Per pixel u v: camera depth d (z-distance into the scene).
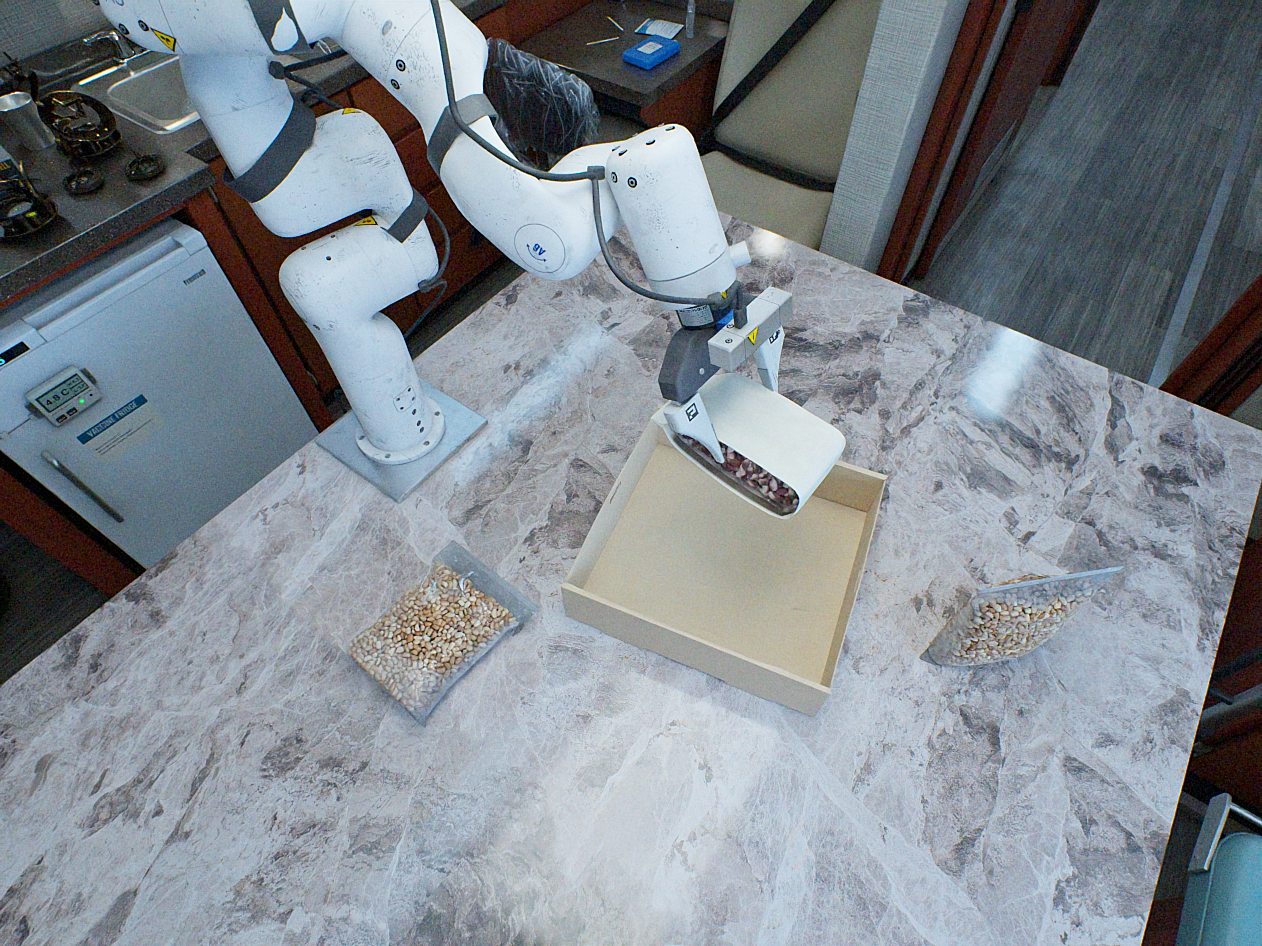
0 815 0.723
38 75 1.613
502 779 0.738
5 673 1.742
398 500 0.937
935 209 2.317
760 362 0.703
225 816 0.720
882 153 1.555
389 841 0.705
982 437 0.999
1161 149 3.072
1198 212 2.799
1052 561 0.881
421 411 0.954
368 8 0.516
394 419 0.922
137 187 1.385
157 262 1.423
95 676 0.809
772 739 0.759
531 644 0.825
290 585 0.875
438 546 0.905
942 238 2.480
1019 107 2.560
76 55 1.653
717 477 0.728
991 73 2.013
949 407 1.033
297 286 0.740
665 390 0.632
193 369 1.595
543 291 1.197
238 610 0.855
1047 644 0.818
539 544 0.905
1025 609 0.689
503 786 0.734
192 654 0.823
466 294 2.561
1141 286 2.542
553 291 1.196
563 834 0.707
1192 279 2.559
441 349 1.117
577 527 0.919
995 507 0.929
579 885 0.680
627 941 0.653
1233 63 3.527
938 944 0.649
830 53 1.898
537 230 0.539
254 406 1.780
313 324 0.775
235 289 1.642
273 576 0.882
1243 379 1.579
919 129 1.589
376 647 0.771
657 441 0.987
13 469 1.718
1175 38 3.697
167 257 1.433
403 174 0.745
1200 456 0.975
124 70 1.659
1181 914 0.874
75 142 1.417
